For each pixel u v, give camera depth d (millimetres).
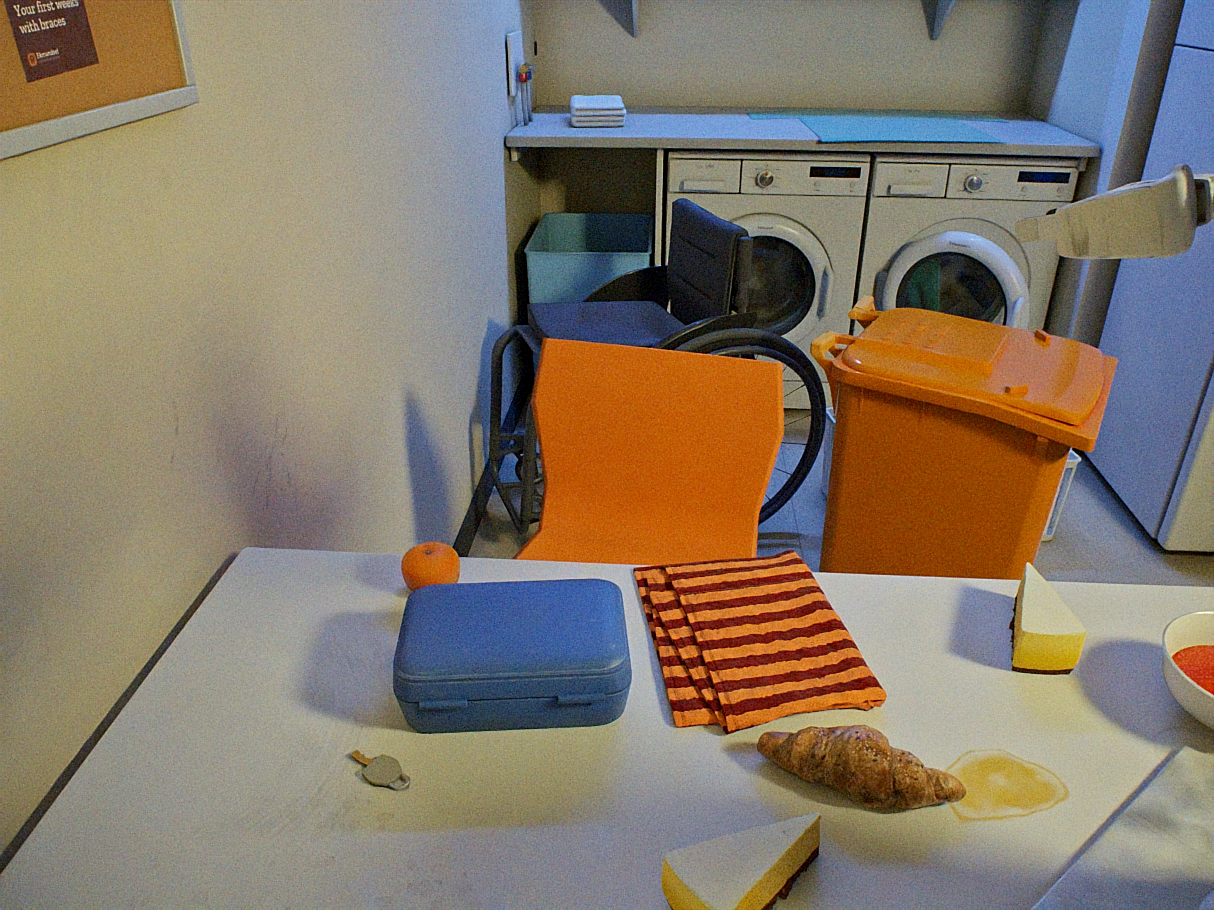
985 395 1476
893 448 1610
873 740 719
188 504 961
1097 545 2322
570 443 1476
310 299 1267
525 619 814
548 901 645
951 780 706
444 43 1917
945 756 763
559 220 3191
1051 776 742
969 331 1676
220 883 656
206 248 978
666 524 1470
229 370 1041
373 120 1495
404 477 1749
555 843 690
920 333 1663
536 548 1504
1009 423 1457
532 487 2149
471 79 2175
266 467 1147
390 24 1559
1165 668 793
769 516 2315
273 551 1040
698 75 3081
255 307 1100
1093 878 645
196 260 958
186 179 931
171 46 868
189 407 956
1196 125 2124
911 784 697
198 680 849
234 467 1062
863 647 889
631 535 1489
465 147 2143
